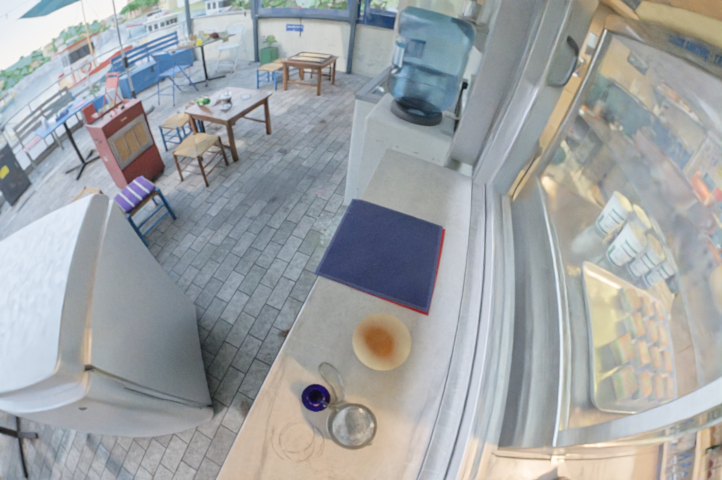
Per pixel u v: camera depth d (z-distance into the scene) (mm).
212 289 1441
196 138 1885
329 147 2412
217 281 1477
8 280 313
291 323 1383
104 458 682
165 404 634
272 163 2194
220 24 3706
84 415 354
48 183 1847
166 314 910
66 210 493
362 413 278
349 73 3854
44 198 1696
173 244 1592
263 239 1701
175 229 1669
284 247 1680
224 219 1769
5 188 1350
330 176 2148
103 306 494
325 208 1922
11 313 271
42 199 1684
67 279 379
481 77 505
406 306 417
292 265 1606
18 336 253
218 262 1556
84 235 480
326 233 1783
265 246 1669
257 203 1891
